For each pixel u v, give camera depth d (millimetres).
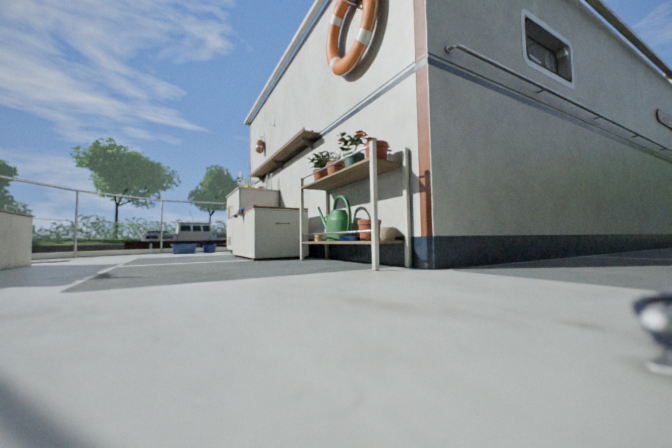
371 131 1795
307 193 2641
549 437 210
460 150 1490
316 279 1082
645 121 3051
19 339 447
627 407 245
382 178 1693
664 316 266
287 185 3109
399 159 1568
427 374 310
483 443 205
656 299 331
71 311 628
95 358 368
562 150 2061
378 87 1740
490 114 1643
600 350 367
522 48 1864
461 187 1477
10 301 751
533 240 1793
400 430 220
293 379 304
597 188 2328
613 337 414
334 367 331
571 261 1679
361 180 1883
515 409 244
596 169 2340
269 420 235
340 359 353
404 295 747
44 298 786
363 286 902
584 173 2222
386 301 678
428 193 1386
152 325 511
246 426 228
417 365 332
